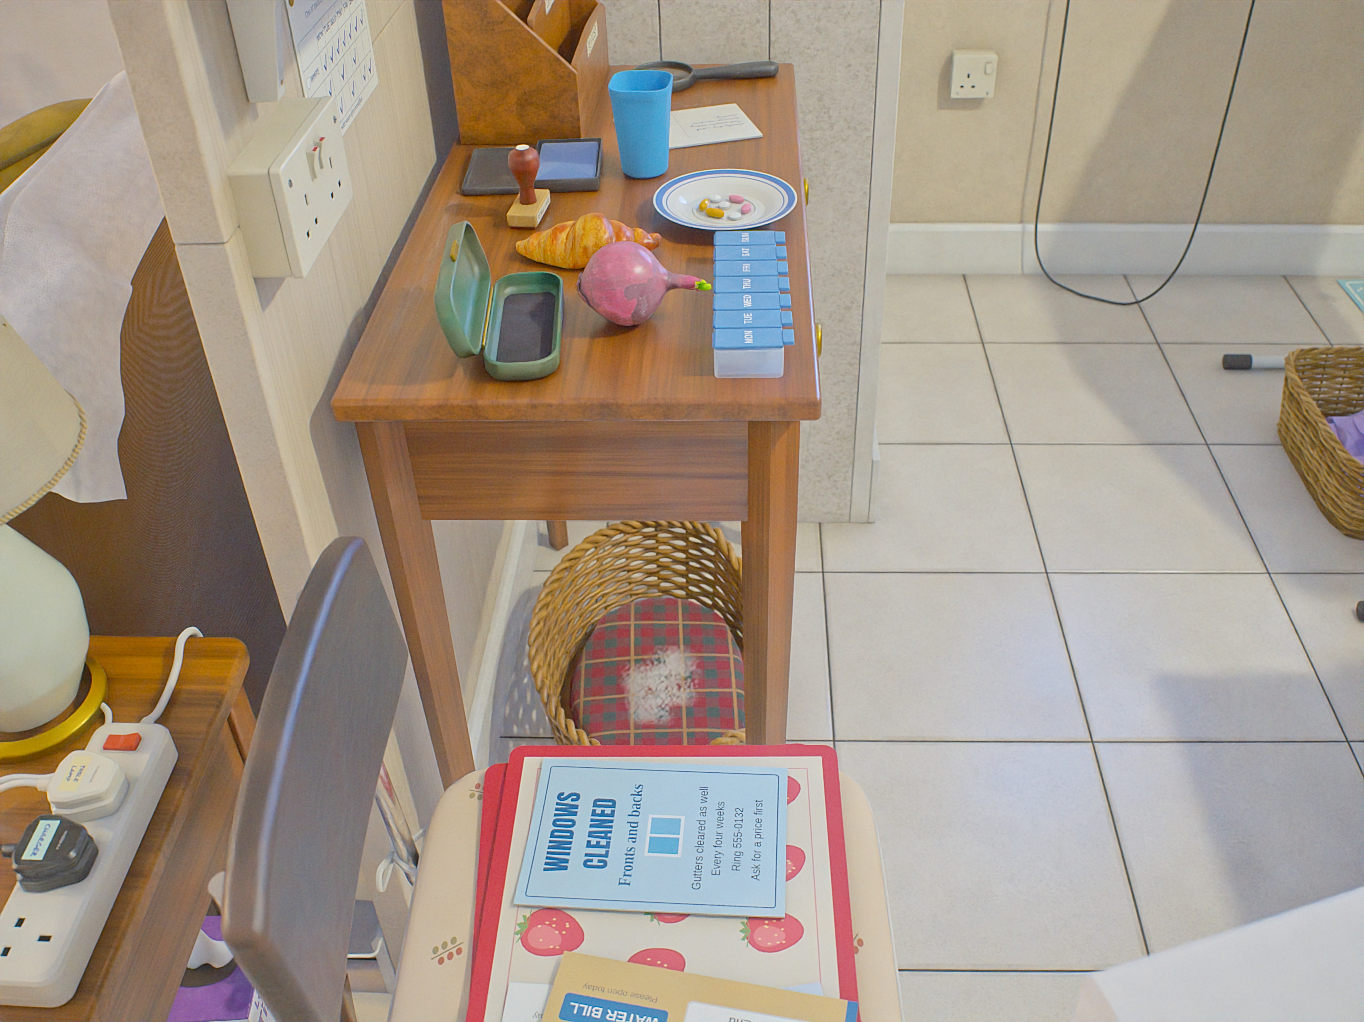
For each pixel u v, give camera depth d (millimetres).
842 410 1991
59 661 941
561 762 1096
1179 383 2439
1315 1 2424
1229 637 1889
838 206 1780
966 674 1846
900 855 1601
